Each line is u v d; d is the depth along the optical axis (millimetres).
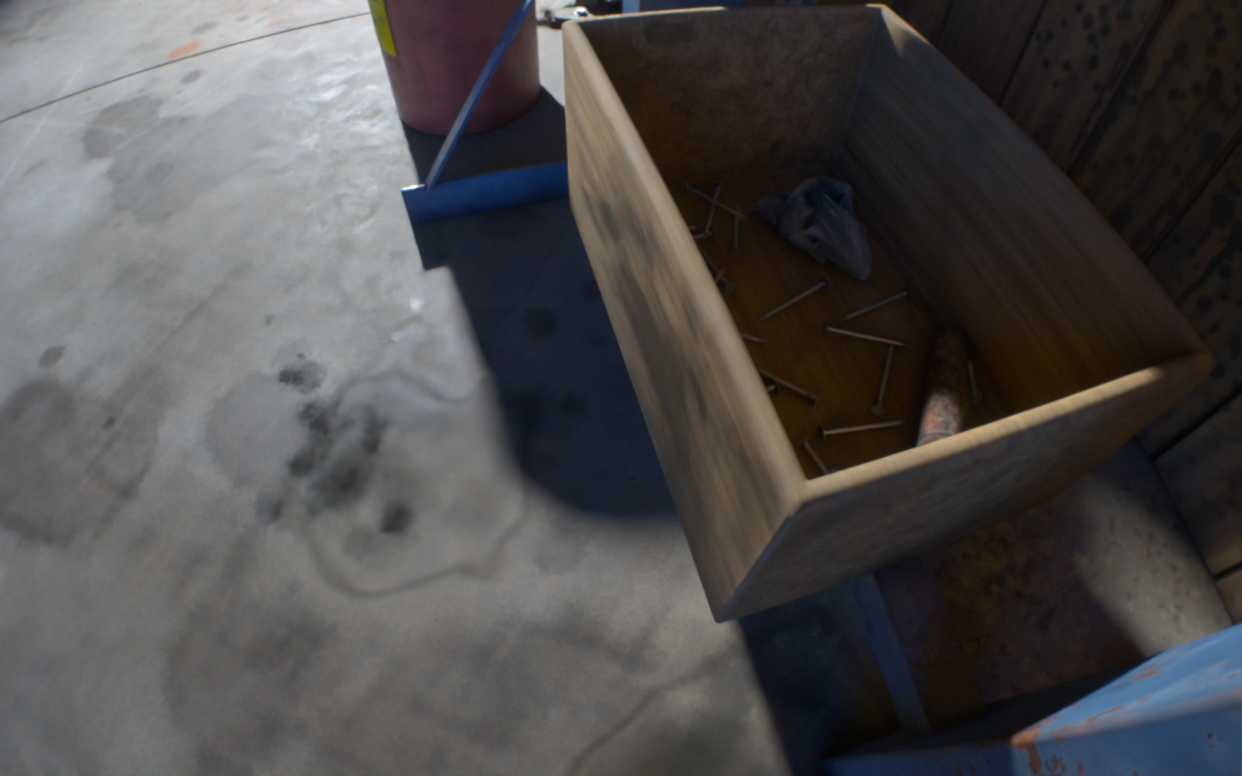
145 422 568
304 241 706
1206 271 460
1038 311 362
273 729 424
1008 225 370
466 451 563
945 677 331
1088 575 500
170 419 571
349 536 515
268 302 655
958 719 317
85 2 1245
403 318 643
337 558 504
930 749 267
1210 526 491
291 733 424
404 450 562
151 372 602
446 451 562
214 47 1007
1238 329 438
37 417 566
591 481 550
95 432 559
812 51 448
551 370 611
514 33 544
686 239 275
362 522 523
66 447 548
